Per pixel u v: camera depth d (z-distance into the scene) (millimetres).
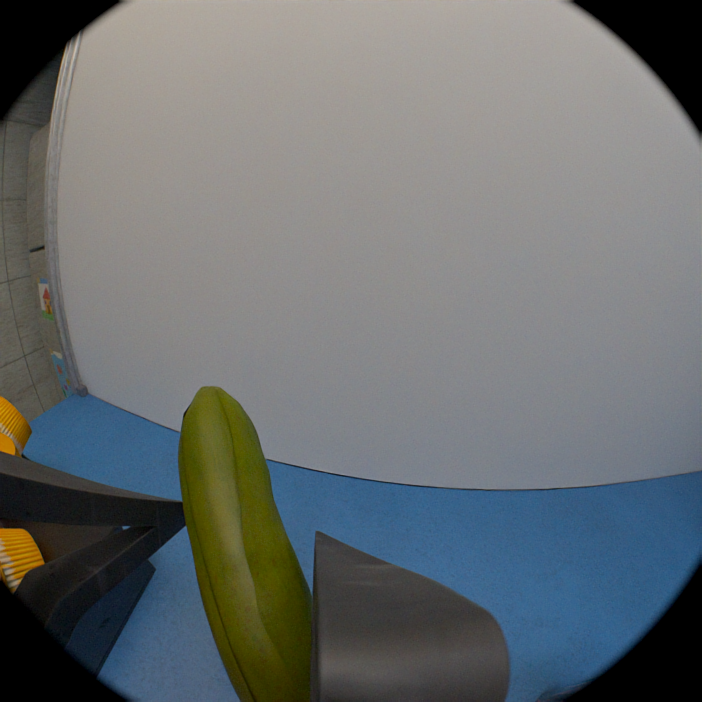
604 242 174
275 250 234
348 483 302
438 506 272
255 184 214
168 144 206
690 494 188
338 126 186
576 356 218
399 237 214
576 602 130
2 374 506
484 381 244
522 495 276
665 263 158
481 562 198
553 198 174
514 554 200
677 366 188
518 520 241
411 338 242
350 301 240
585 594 134
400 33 139
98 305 295
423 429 273
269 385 284
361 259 225
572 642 96
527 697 68
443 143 178
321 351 261
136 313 285
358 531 240
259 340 268
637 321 189
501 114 156
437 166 187
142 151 210
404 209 205
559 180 167
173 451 306
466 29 125
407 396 263
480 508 265
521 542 212
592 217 170
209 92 181
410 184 196
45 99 364
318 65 163
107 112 191
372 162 194
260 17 140
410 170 192
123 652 80
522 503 264
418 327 238
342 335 252
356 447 295
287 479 299
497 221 194
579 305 201
